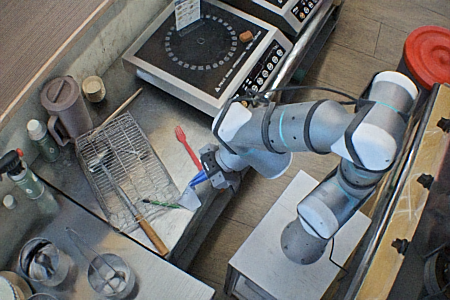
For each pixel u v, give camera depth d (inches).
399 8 114.56
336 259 58.51
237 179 86.36
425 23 112.86
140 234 54.01
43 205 54.48
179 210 55.56
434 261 47.66
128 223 54.52
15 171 48.17
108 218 52.46
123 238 53.28
